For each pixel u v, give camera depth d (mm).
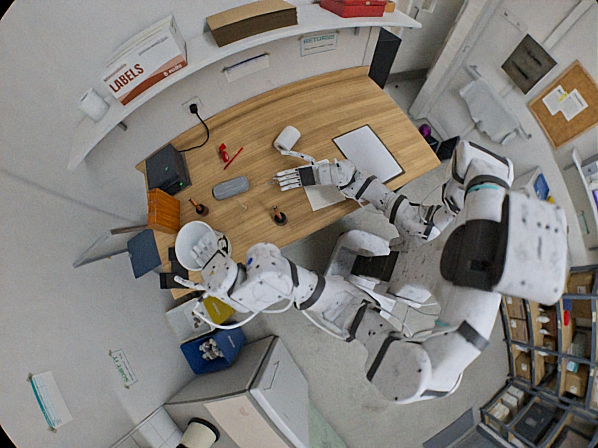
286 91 937
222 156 842
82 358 356
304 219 829
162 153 775
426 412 1261
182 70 392
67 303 418
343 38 721
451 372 197
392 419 1275
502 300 1382
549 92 486
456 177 340
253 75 764
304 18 444
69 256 527
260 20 378
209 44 419
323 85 999
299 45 695
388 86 2103
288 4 371
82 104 280
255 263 350
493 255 209
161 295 1204
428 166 883
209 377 948
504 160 274
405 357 248
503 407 907
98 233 803
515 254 131
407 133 925
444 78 1295
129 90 346
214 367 1063
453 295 244
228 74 692
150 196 686
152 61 317
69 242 550
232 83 751
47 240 402
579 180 507
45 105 211
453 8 927
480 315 194
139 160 815
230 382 803
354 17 452
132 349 683
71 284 485
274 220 830
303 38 661
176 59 357
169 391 724
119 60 247
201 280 777
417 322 1519
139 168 840
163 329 1030
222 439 565
